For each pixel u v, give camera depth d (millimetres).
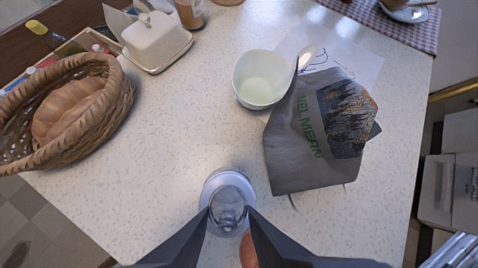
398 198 243
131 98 260
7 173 166
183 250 58
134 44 247
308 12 392
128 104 254
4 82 415
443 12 566
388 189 247
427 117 1211
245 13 374
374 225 227
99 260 763
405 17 400
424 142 1129
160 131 255
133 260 193
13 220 794
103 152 237
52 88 230
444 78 646
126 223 207
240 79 280
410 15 405
